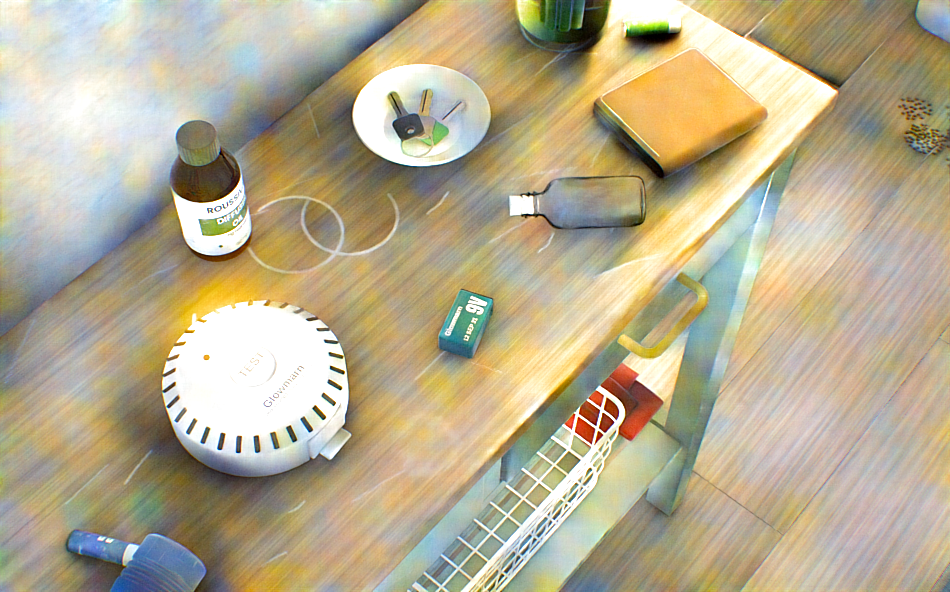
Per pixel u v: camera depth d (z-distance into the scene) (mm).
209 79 1033
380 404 944
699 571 1689
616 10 1176
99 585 864
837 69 2195
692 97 1094
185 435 891
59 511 893
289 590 864
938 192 2050
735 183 1066
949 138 2111
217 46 1018
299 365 910
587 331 983
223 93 1057
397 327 982
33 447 920
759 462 1779
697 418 1516
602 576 1682
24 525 887
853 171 2071
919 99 2160
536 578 1473
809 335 1896
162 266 1009
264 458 887
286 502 900
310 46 1115
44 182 950
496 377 959
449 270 1012
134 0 919
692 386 1477
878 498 1751
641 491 1536
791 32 2243
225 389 898
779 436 1802
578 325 985
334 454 913
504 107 1108
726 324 1359
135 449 920
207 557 876
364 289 1000
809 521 1731
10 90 874
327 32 1123
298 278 1005
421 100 1089
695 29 1164
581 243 1029
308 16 1089
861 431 1808
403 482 910
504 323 985
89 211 1008
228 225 979
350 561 876
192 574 835
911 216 2022
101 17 903
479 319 966
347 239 1027
